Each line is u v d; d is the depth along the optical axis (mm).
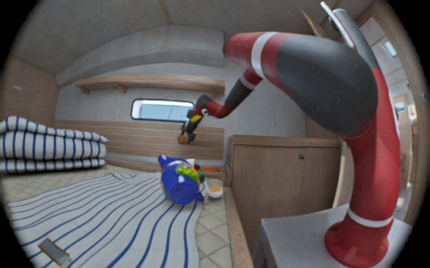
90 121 789
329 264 74
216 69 1082
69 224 79
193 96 1021
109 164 624
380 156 81
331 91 83
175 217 226
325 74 83
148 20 660
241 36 244
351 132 92
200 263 113
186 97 1008
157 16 653
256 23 739
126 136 874
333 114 93
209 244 157
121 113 878
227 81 1097
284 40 124
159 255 112
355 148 149
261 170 708
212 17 729
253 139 715
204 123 1029
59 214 76
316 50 85
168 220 210
